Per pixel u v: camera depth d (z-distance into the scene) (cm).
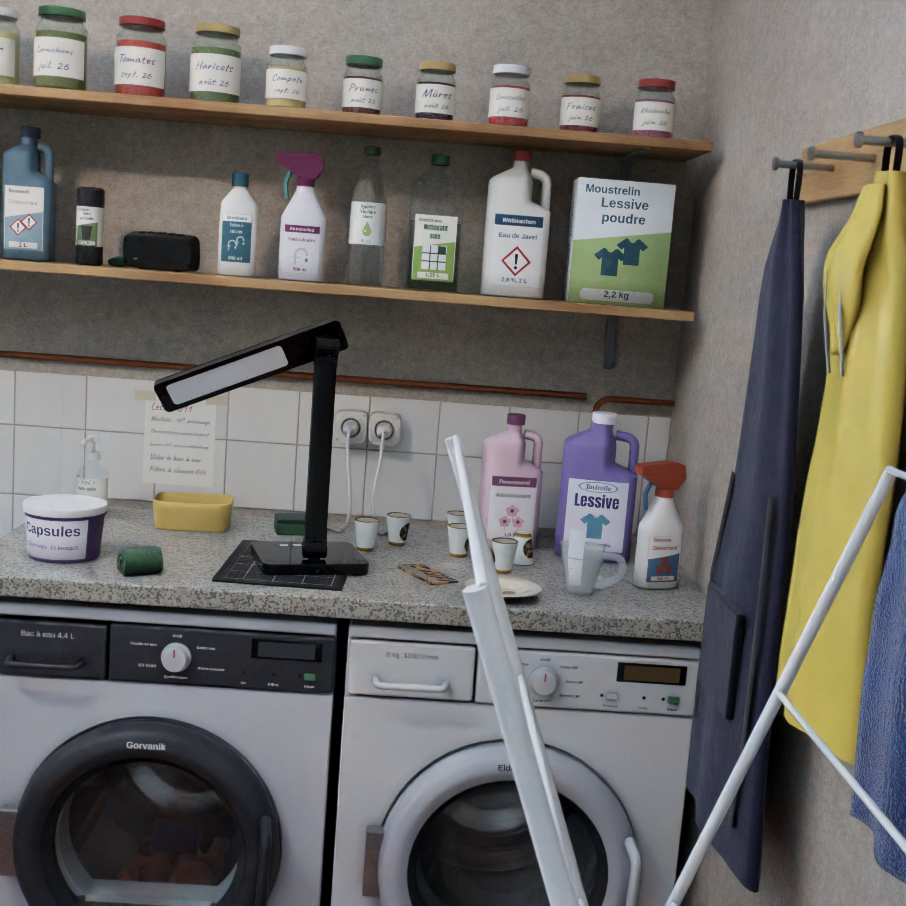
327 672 199.3
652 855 206.4
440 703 201.1
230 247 232.3
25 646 197.3
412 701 200.9
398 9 242.0
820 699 131.8
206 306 250.4
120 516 241.9
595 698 201.2
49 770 196.8
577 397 253.7
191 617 197.5
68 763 196.3
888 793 103.3
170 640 197.7
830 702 130.0
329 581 204.2
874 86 151.2
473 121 245.8
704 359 230.8
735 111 220.5
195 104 220.3
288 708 200.6
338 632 204.3
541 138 224.2
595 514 232.7
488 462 235.4
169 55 242.2
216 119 234.5
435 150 246.6
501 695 61.6
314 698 200.4
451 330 252.5
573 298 232.9
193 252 232.3
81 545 204.2
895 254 124.6
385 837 200.9
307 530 209.3
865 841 137.2
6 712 199.4
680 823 205.6
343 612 196.1
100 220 231.7
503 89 224.1
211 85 225.2
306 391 253.8
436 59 243.7
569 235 237.6
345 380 251.8
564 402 255.6
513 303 227.6
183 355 251.9
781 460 156.0
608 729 202.6
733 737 162.3
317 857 204.9
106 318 250.3
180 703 199.9
